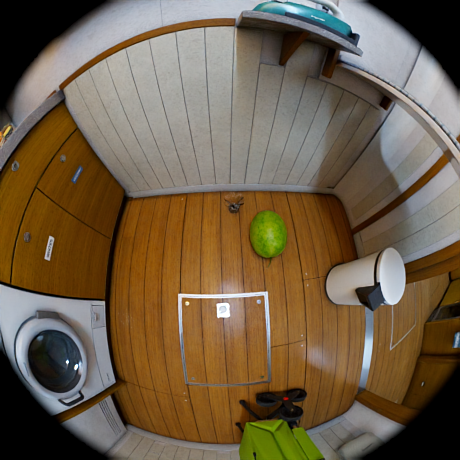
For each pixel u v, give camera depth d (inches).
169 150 25.45
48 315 7.36
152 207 37.16
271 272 31.73
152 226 34.98
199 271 31.29
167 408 15.64
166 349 23.64
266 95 16.49
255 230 28.78
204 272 31.26
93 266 22.00
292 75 12.75
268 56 10.62
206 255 32.77
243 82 14.55
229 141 25.10
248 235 34.99
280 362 23.34
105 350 17.88
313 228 36.35
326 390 18.19
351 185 34.19
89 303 18.75
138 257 31.63
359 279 19.67
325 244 34.68
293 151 27.21
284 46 8.26
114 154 22.80
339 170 31.22
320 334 25.71
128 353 21.60
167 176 32.35
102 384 10.84
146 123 18.76
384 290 13.99
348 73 9.54
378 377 15.73
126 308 26.41
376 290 14.57
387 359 18.28
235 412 16.85
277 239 27.06
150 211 36.66
